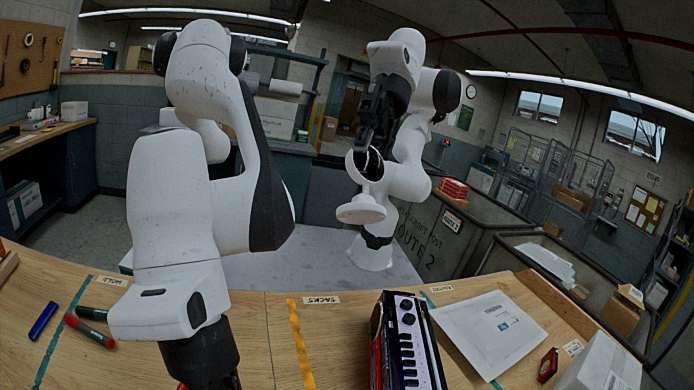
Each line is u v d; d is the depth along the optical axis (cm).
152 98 179.4
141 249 15.0
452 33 433.1
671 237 114.0
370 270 89.1
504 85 570.4
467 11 313.9
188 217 17.5
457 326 51.3
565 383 28.3
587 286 101.6
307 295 57.4
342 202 252.8
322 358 41.4
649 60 136.7
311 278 77.7
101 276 36.5
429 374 31.2
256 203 26.1
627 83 186.7
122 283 38.5
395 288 67.7
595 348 31.3
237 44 43.9
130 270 53.1
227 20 633.1
